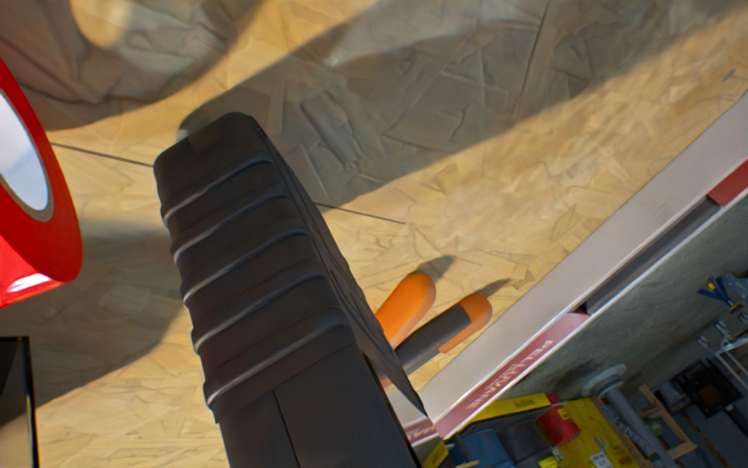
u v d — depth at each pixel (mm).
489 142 264
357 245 279
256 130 175
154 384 291
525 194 315
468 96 233
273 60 180
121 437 317
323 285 130
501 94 242
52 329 227
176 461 374
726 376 8072
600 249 389
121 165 184
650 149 341
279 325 126
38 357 236
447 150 254
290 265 133
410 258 311
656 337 5410
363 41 190
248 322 129
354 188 245
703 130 353
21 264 108
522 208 325
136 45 157
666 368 7055
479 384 443
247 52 174
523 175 299
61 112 162
